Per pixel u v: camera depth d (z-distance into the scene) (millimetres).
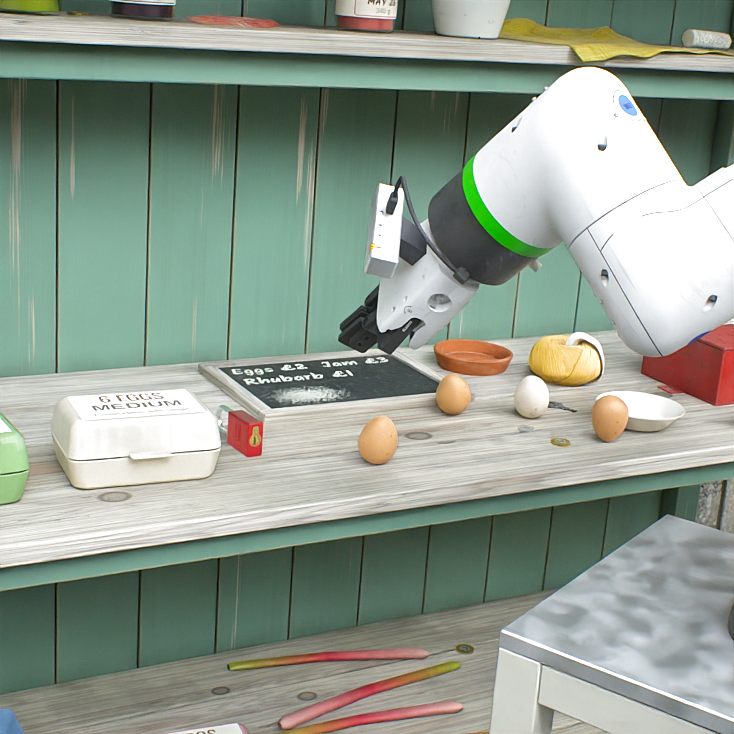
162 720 1677
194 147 1626
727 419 1632
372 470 1373
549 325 1976
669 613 1118
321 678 1807
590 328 2017
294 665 1835
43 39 1261
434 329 1162
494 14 1566
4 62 1279
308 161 1706
